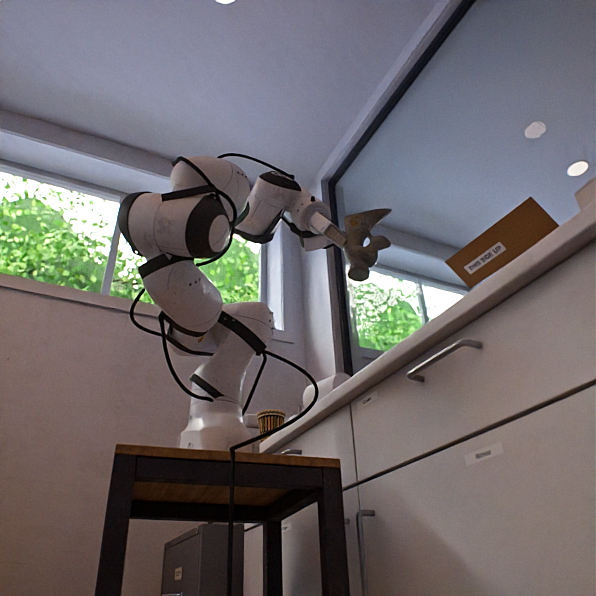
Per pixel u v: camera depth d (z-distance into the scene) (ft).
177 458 2.762
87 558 5.803
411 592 2.663
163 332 3.447
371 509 3.134
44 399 6.464
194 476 2.733
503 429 2.363
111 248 8.698
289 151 9.352
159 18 7.229
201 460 2.807
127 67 7.856
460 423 2.617
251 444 3.165
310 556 3.659
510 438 2.316
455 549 2.461
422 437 2.855
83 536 5.897
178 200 3.024
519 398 2.319
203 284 3.294
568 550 1.947
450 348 2.623
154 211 3.008
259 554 4.429
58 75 7.915
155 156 9.324
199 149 9.257
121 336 7.331
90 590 5.660
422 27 7.374
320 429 3.922
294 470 2.924
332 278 8.339
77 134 8.799
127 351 7.259
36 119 8.577
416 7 7.205
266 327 3.773
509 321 2.469
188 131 8.916
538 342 2.291
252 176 9.842
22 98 8.231
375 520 3.075
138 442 6.707
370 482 3.202
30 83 8.008
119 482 2.595
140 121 8.710
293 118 8.751
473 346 2.585
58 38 7.407
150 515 3.607
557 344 2.199
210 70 7.952
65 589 5.564
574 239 2.148
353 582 3.134
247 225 3.993
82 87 8.116
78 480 6.173
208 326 3.516
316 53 7.767
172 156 9.376
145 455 2.706
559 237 2.207
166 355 3.373
